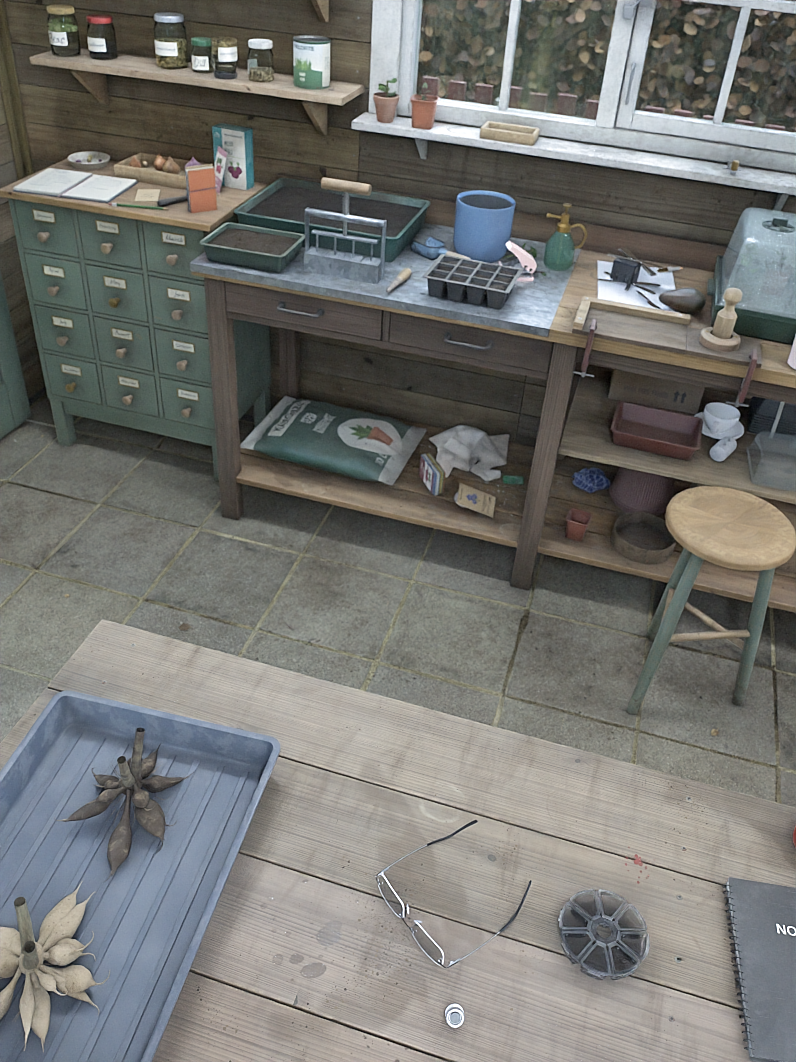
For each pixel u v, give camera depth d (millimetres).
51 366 2970
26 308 3213
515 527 2680
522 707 2351
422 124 2463
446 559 2810
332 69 2550
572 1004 969
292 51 2552
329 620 2563
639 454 2426
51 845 1078
